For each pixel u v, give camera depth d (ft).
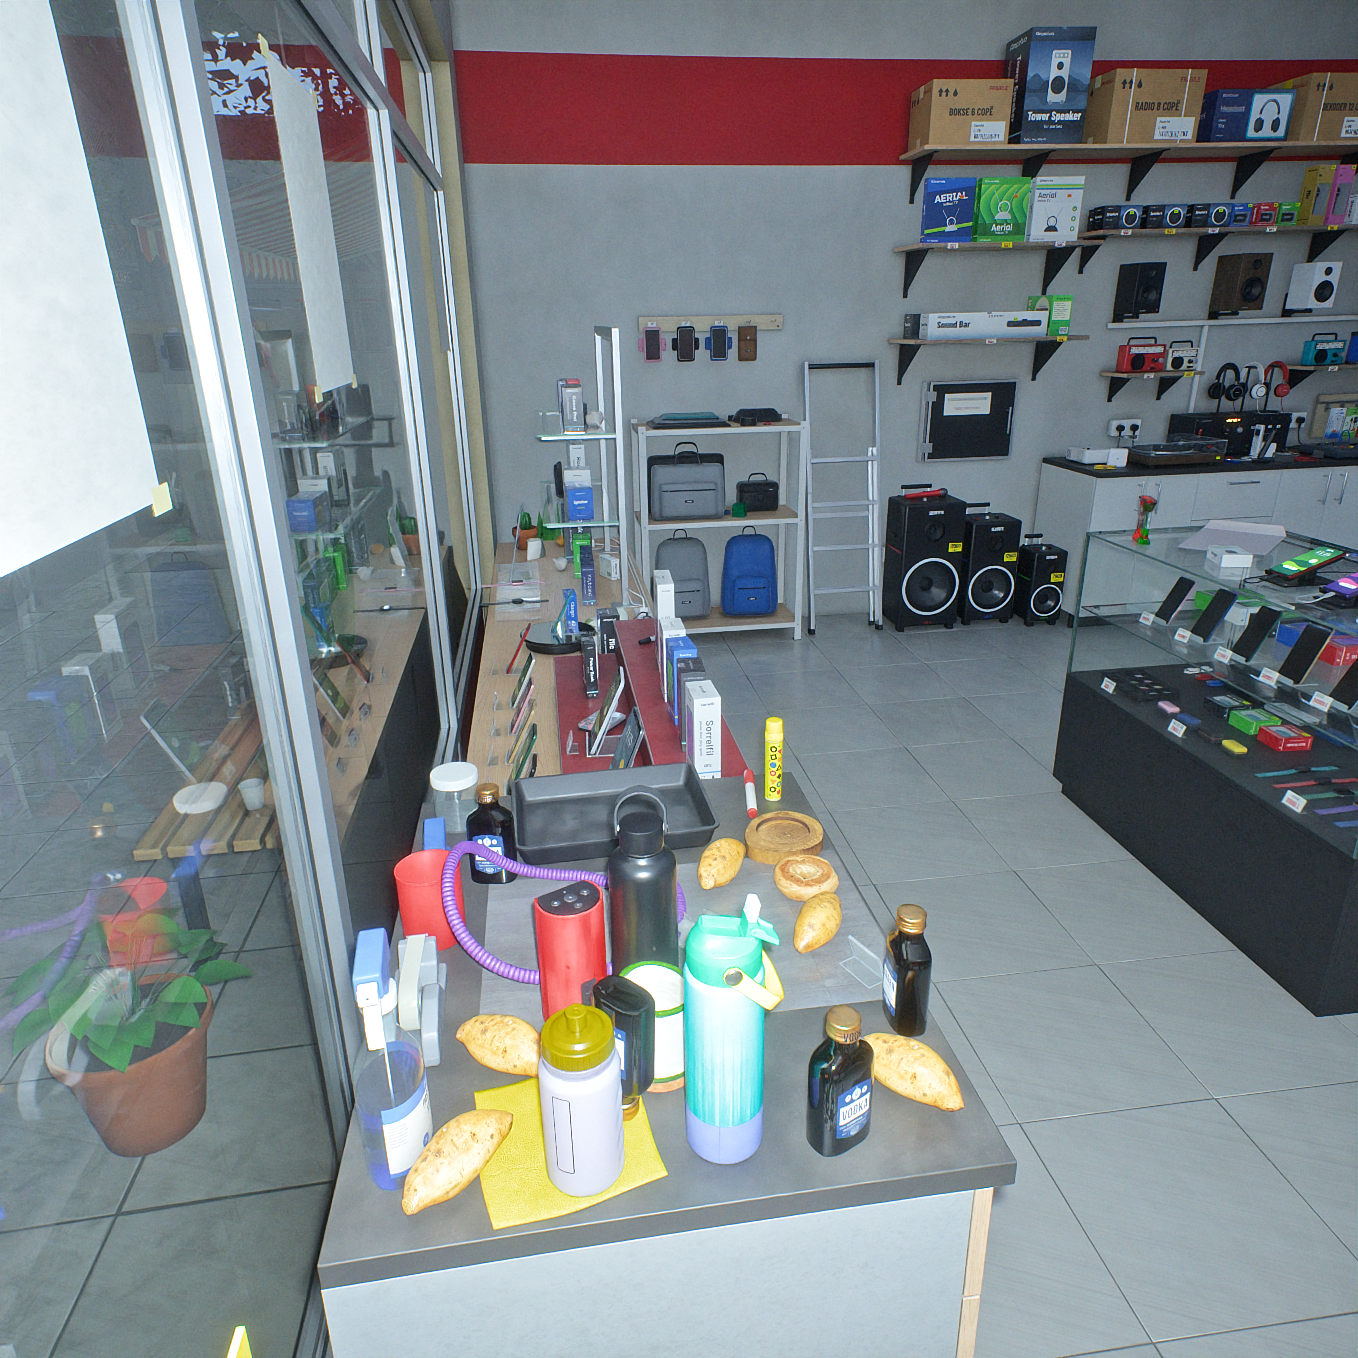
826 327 15.981
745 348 15.692
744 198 15.105
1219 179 16.131
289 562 3.855
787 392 16.257
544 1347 2.830
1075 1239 5.838
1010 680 14.526
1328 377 17.665
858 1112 2.861
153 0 3.070
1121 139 14.698
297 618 3.916
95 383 2.460
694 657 6.297
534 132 14.357
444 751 9.301
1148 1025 7.535
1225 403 17.537
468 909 4.109
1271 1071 7.087
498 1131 2.852
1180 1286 5.570
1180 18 15.186
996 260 16.027
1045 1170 6.292
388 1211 2.740
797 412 16.401
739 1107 2.789
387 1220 2.713
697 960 2.651
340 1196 2.790
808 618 16.735
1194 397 17.347
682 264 15.301
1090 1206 6.048
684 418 15.118
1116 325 16.667
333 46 6.095
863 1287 2.951
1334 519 16.660
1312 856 7.392
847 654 15.749
